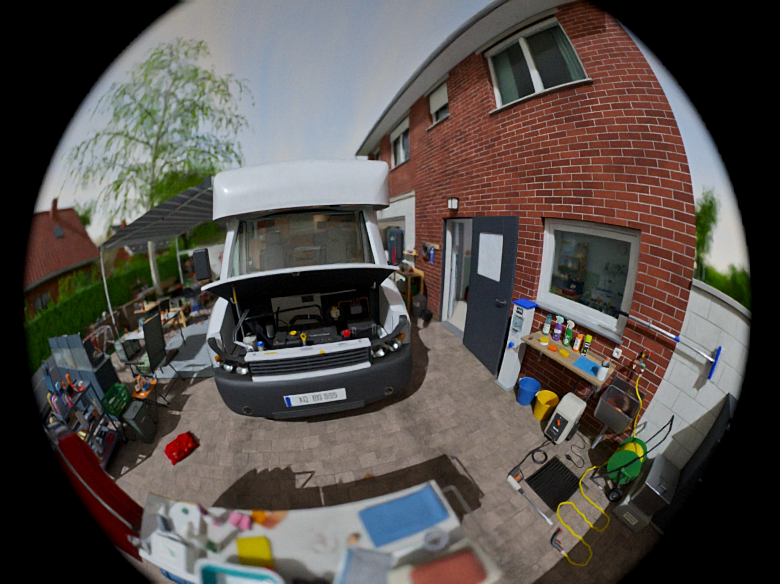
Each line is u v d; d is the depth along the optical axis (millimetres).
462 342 3709
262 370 1613
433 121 3688
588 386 1575
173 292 6939
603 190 1210
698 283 421
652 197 735
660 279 827
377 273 1977
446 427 2046
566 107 1178
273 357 1592
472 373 2908
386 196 2517
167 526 260
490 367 2879
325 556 463
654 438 664
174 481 952
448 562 355
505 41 1296
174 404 1893
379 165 2467
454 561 353
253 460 1523
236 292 1757
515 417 2037
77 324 1501
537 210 2039
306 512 661
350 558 461
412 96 3692
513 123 1932
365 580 362
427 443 1869
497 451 1663
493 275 2763
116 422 1101
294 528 569
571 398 1515
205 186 1908
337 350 1744
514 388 2504
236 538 417
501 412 2148
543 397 2049
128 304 3414
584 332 1662
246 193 1941
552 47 1117
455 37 1585
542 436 1697
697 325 443
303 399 1704
